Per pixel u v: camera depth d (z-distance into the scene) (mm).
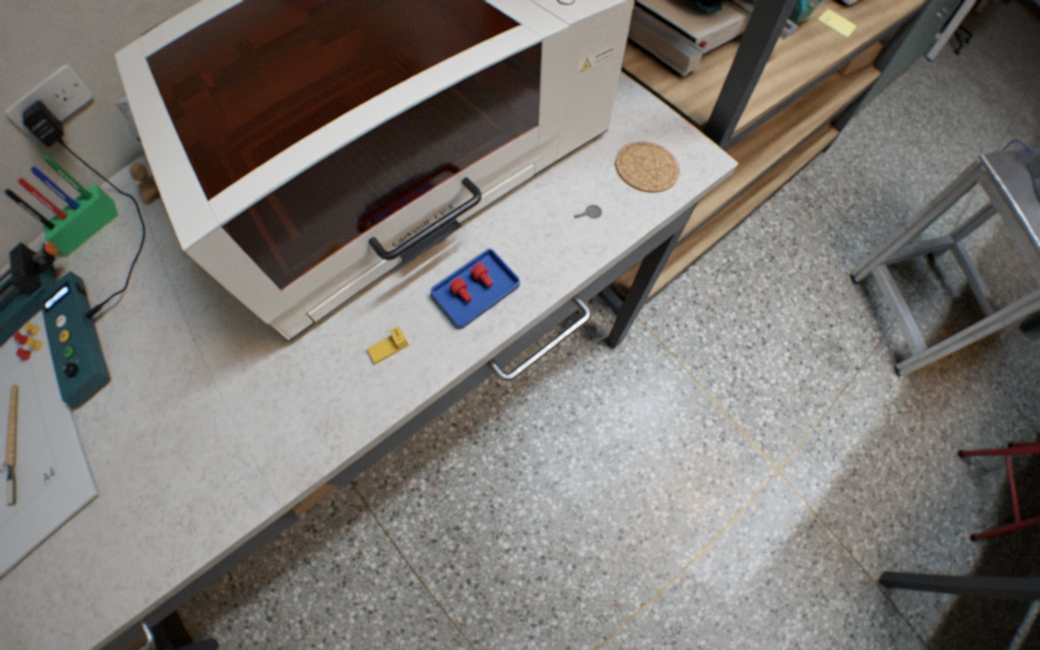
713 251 1465
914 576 939
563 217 604
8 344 516
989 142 1752
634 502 1173
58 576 411
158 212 617
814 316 1377
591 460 1217
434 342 538
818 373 1304
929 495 1144
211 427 495
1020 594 618
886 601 1034
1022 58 2136
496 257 569
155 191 616
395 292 562
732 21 727
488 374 644
